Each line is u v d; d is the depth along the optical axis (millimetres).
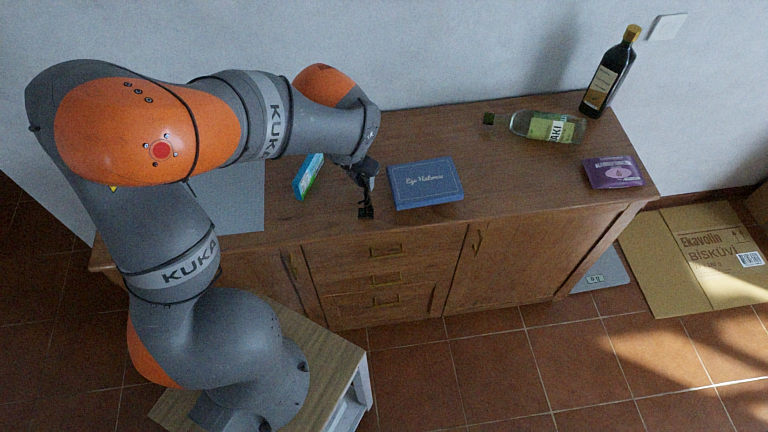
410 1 1138
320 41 1199
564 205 1234
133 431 1729
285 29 1155
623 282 1995
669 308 1951
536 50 1325
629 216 1350
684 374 1816
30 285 2051
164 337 692
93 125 452
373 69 1300
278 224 1213
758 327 1912
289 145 708
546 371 1828
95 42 1111
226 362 734
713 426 1715
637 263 2066
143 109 466
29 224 2222
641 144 1795
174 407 1083
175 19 1091
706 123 1739
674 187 2123
